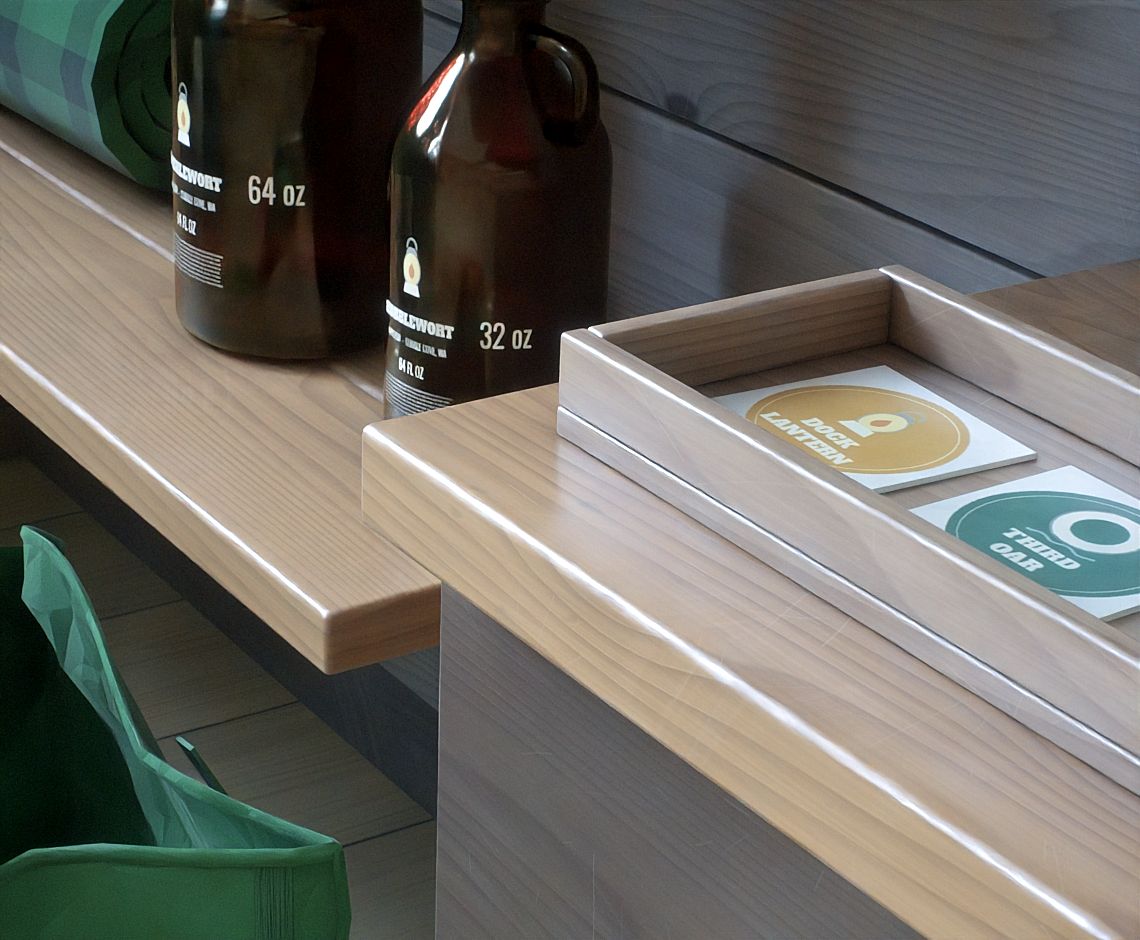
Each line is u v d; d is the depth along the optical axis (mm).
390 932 1564
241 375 1297
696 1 1240
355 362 1319
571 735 814
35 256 1448
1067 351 821
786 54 1191
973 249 1117
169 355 1319
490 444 826
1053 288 981
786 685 687
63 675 1265
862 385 850
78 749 1281
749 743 689
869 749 658
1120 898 597
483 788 869
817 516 727
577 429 823
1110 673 639
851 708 677
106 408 1253
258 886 941
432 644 1103
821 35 1167
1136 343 931
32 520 2069
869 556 711
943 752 658
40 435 2135
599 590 738
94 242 1472
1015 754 658
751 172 1231
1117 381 802
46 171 1591
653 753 776
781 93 1200
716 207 1260
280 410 1259
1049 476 789
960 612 683
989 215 1098
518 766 846
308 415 1254
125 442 1217
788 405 832
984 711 678
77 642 1127
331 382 1293
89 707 1247
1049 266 1074
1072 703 653
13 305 1376
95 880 944
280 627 1104
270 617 1110
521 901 863
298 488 1177
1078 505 770
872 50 1140
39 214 1514
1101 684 642
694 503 777
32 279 1414
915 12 1111
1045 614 655
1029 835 622
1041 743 663
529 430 837
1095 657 642
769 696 682
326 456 1211
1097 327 945
